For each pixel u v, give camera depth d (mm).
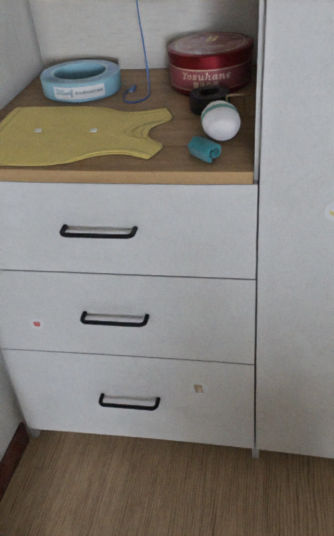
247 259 1060
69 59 1493
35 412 1465
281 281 1078
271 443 1376
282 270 1062
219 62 1216
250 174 947
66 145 1086
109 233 1041
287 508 1343
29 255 1147
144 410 1387
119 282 1150
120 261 1116
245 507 1351
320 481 1392
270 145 917
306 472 1413
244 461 1448
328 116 875
